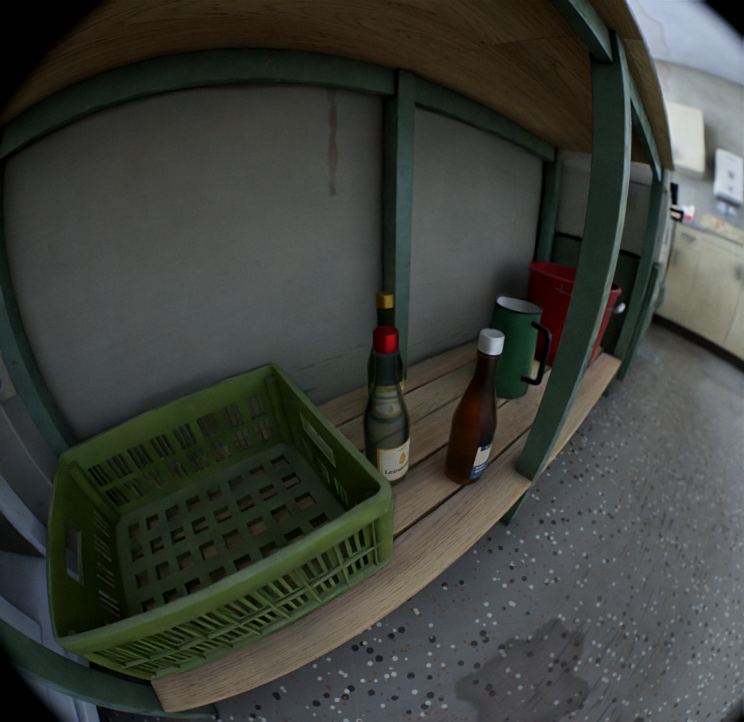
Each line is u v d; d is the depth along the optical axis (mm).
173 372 403
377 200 511
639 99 207
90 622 108
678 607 291
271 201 392
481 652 331
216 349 443
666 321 1639
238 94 258
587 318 305
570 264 922
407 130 411
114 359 320
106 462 282
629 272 757
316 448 389
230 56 186
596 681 233
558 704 218
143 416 313
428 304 735
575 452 711
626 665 237
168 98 193
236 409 515
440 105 425
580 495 592
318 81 286
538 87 327
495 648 334
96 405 315
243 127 297
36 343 203
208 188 317
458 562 482
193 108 229
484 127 522
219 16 98
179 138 245
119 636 94
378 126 427
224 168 316
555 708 213
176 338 386
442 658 327
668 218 637
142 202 259
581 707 198
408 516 408
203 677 168
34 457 225
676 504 513
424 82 377
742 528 365
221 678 175
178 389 419
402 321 623
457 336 878
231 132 290
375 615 281
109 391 327
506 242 837
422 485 457
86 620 104
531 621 367
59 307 221
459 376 730
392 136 416
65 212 173
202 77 185
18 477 191
